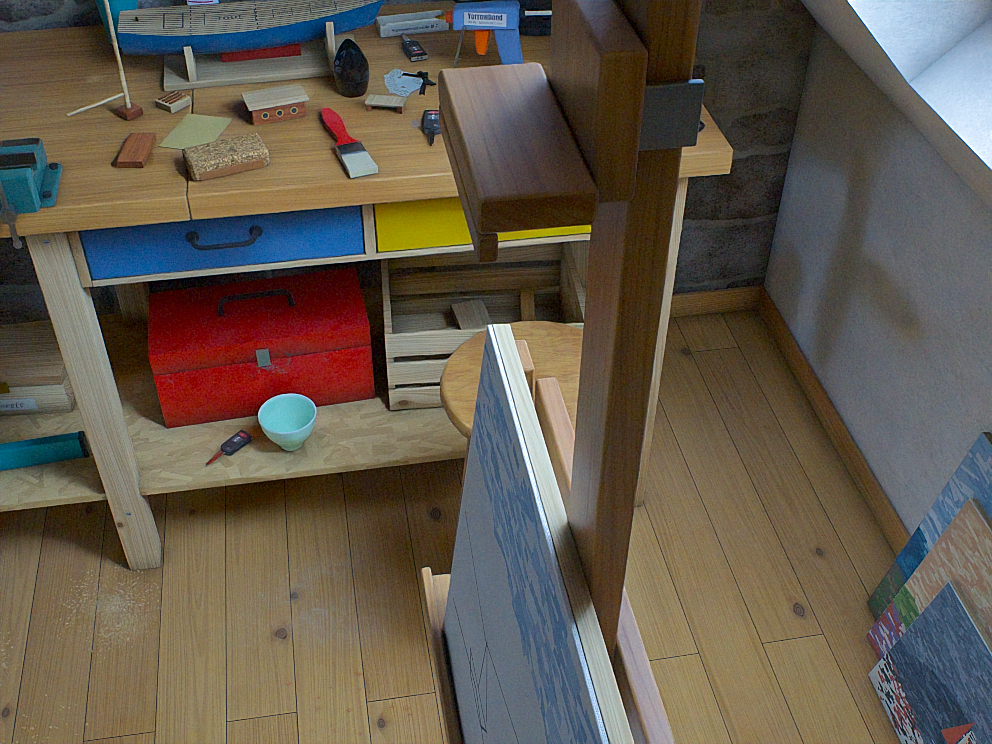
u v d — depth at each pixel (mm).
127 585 2222
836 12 1710
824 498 2420
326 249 1846
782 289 2763
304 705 2025
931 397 2115
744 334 2838
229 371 2188
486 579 896
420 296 2581
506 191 457
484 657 911
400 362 2213
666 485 2444
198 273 1832
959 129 1392
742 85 2486
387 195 1730
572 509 707
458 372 1772
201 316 2212
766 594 2225
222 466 2169
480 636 925
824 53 2394
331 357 2223
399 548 2304
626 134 462
